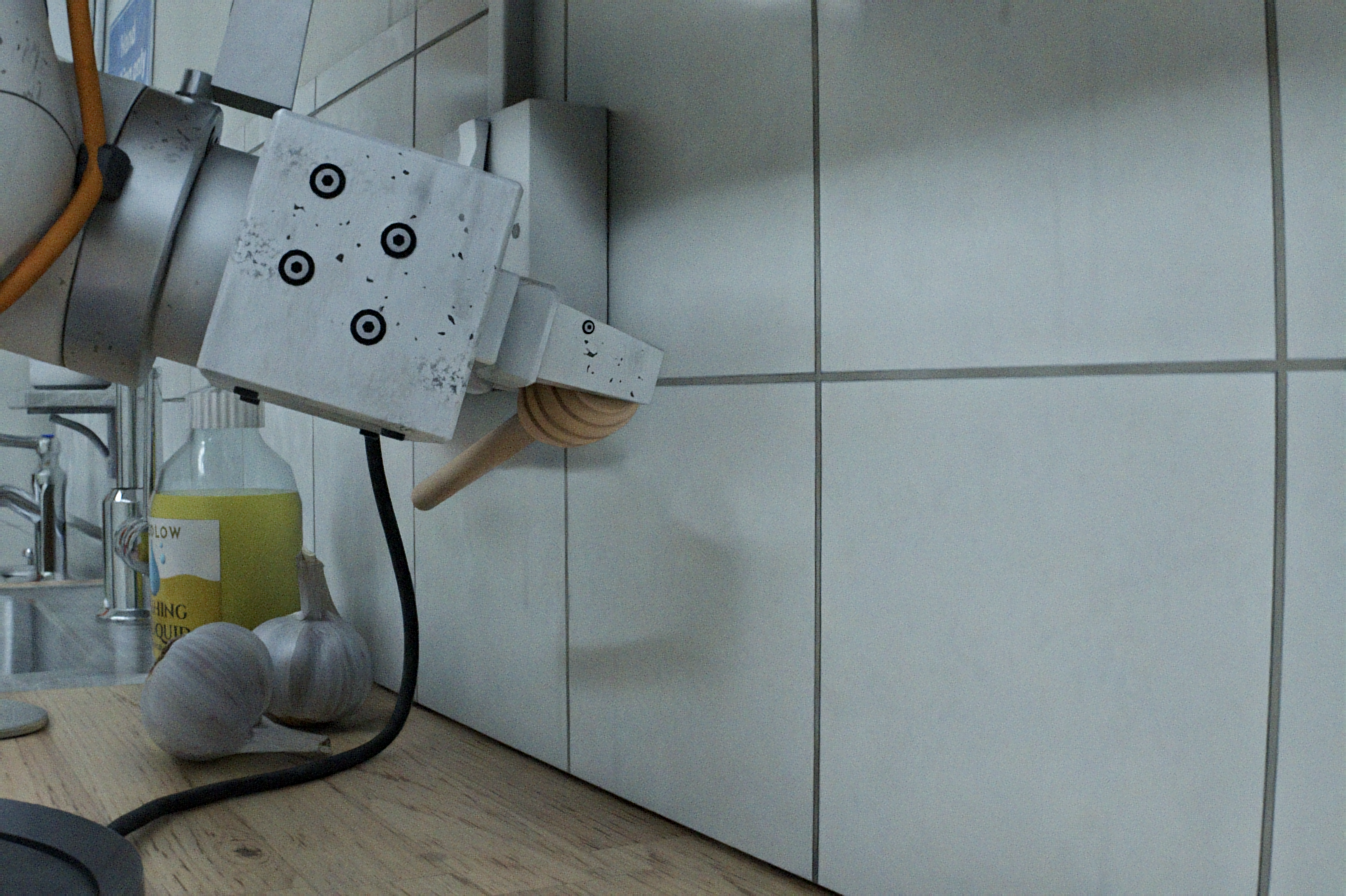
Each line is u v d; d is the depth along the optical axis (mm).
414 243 344
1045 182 328
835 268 396
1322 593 266
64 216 325
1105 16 309
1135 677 307
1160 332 300
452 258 347
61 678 698
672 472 470
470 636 612
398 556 586
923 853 367
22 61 306
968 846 353
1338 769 262
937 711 363
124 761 550
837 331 395
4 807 400
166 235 350
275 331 337
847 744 394
